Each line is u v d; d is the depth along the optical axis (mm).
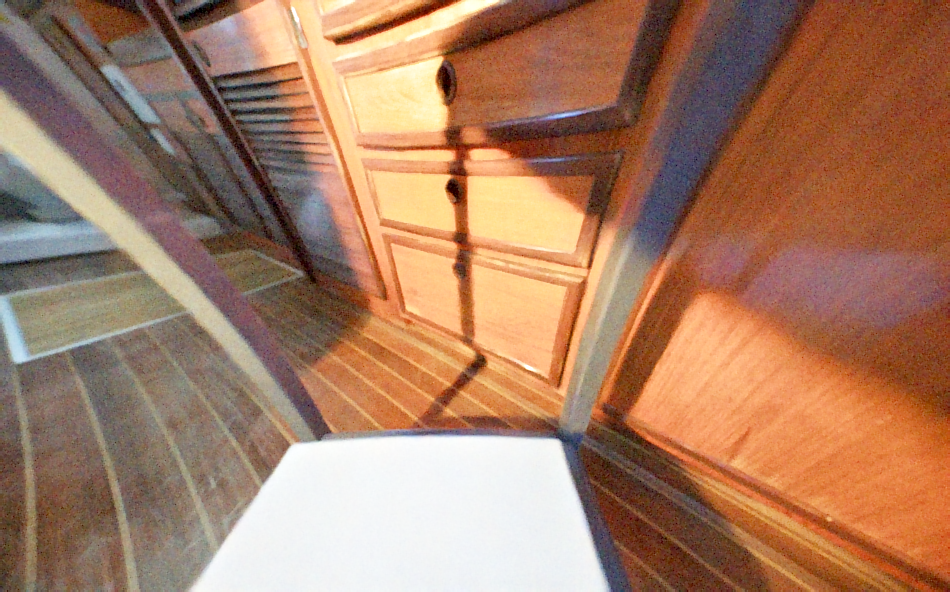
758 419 357
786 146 245
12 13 1727
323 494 237
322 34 464
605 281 224
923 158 226
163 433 658
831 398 312
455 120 392
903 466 314
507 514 217
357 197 694
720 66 144
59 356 919
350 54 449
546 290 435
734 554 448
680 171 167
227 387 750
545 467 242
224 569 212
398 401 661
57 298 1232
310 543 214
